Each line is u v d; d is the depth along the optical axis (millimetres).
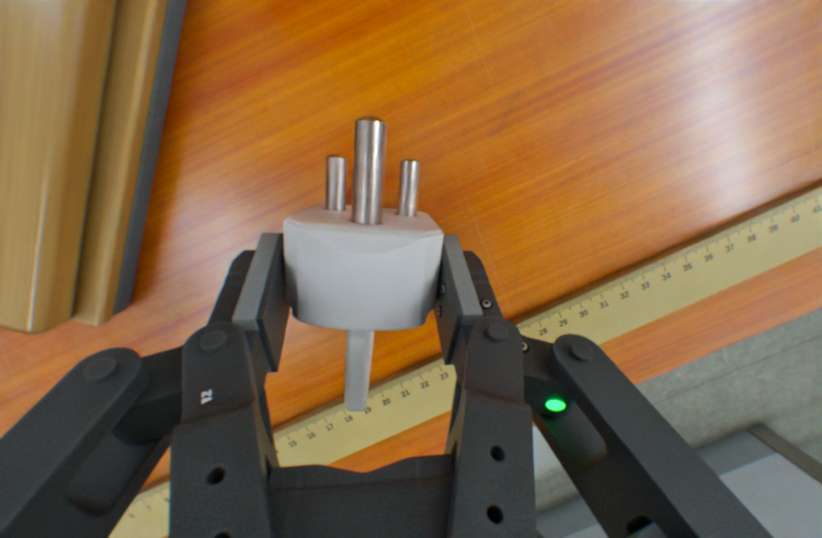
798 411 1172
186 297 159
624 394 77
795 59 149
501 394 74
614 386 78
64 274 125
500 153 151
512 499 55
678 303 170
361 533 55
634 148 154
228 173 146
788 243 165
